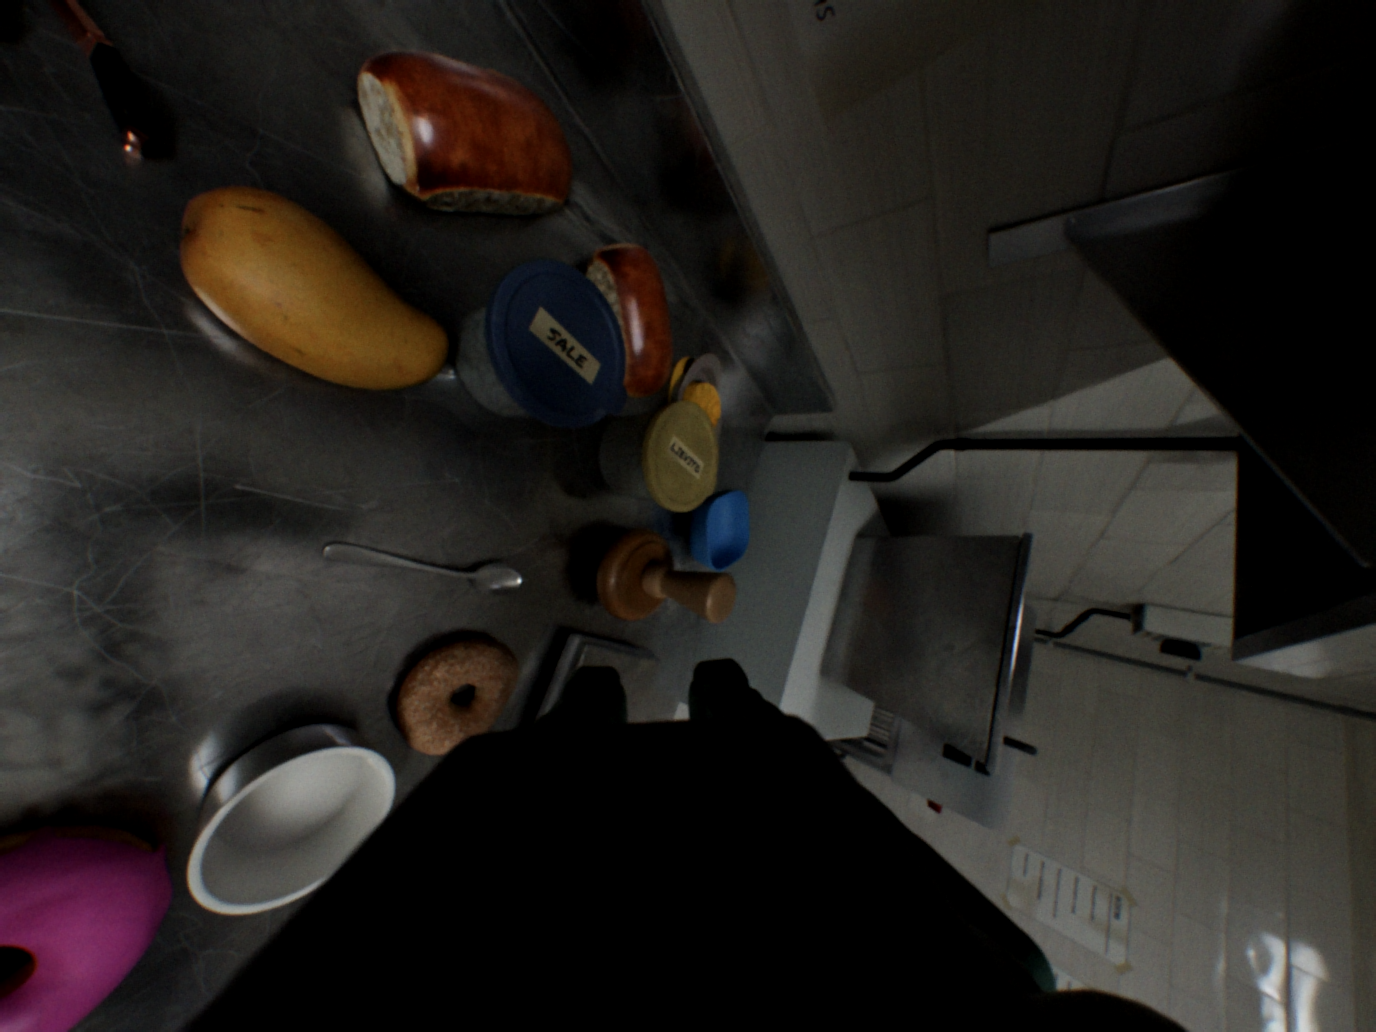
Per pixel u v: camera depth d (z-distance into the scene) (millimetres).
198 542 211
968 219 332
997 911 53
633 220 400
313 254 186
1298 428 207
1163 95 240
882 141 304
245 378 216
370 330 210
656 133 332
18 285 165
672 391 467
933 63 258
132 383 189
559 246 344
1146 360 392
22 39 160
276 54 211
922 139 295
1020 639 983
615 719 121
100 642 191
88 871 177
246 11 201
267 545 231
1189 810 1296
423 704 281
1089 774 1440
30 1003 168
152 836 211
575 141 343
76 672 187
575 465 384
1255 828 1219
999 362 450
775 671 553
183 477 204
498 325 234
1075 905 1347
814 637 603
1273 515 278
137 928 188
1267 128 238
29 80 162
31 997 168
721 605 346
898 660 591
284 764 214
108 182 178
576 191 349
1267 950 1137
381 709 285
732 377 565
